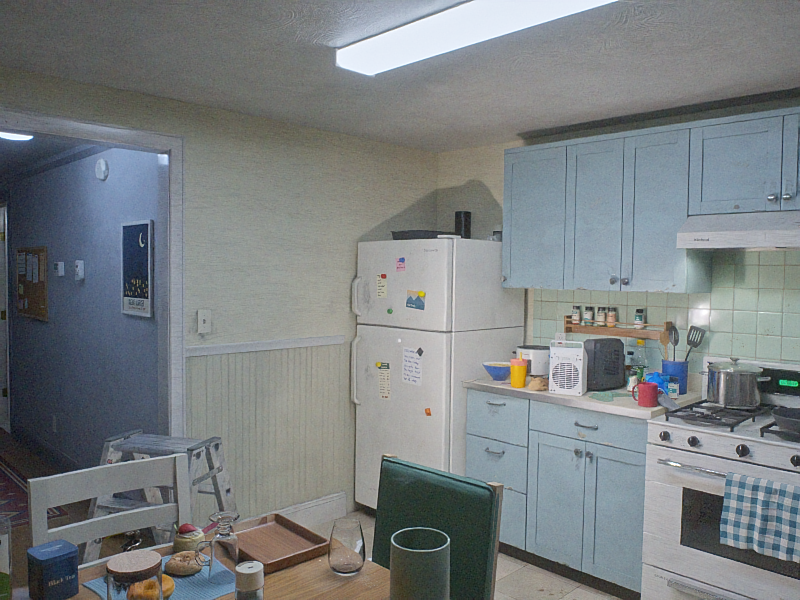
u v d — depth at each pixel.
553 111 3.204
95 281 4.059
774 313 2.933
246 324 3.404
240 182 3.343
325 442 3.808
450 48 2.133
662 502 2.629
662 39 2.192
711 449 2.498
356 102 3.091
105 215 3.916
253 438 3.462
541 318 3.826
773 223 2.573
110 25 2.129
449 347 3.378
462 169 4.234
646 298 3.365
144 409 3.565
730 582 2.443
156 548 1.779
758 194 2.686
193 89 2.893
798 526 2.217
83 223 4.194
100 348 4.022
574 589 3.027
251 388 3.441
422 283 3.456
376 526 1.963
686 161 2.888
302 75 2.671
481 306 3.551
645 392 2.788
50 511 3.869
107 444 2.645
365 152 3.931
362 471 3.839
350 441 3.943
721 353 3.103
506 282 3.609
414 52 2.178
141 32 2.193
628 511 2.826
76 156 4.222
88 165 4.110
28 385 5.197
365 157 3.933
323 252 3.740
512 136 3.807
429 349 3.430
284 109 3.241
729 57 2.355
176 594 1.436
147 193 3.476
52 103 2.699
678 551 2.585
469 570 1.716
